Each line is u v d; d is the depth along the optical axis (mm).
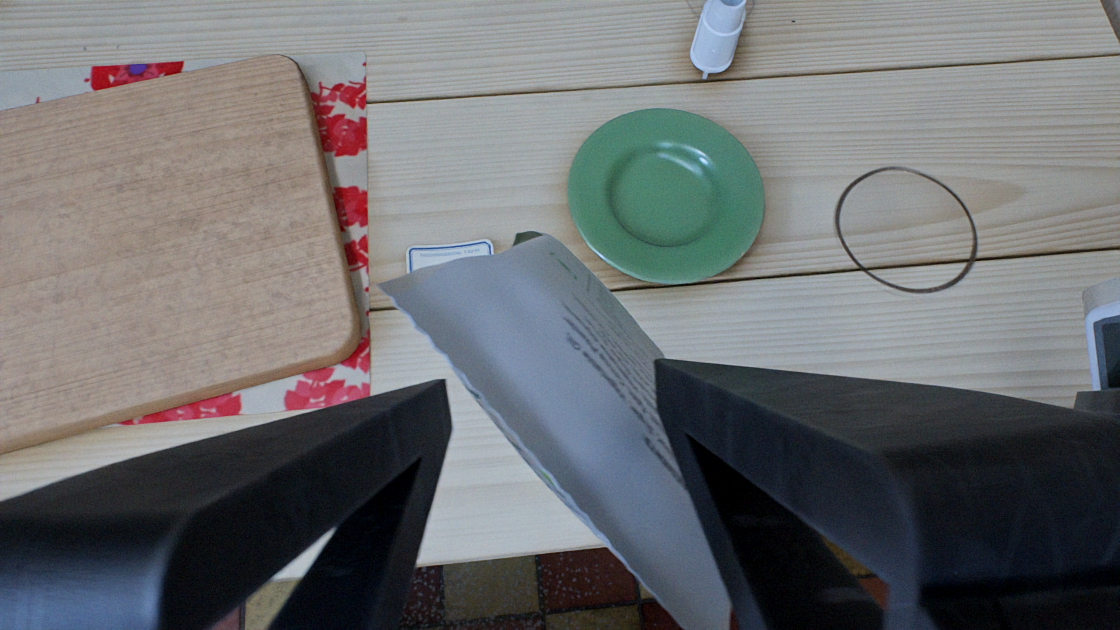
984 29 548
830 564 90
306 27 527
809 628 83
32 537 53
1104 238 489
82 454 417
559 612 1161
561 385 118
